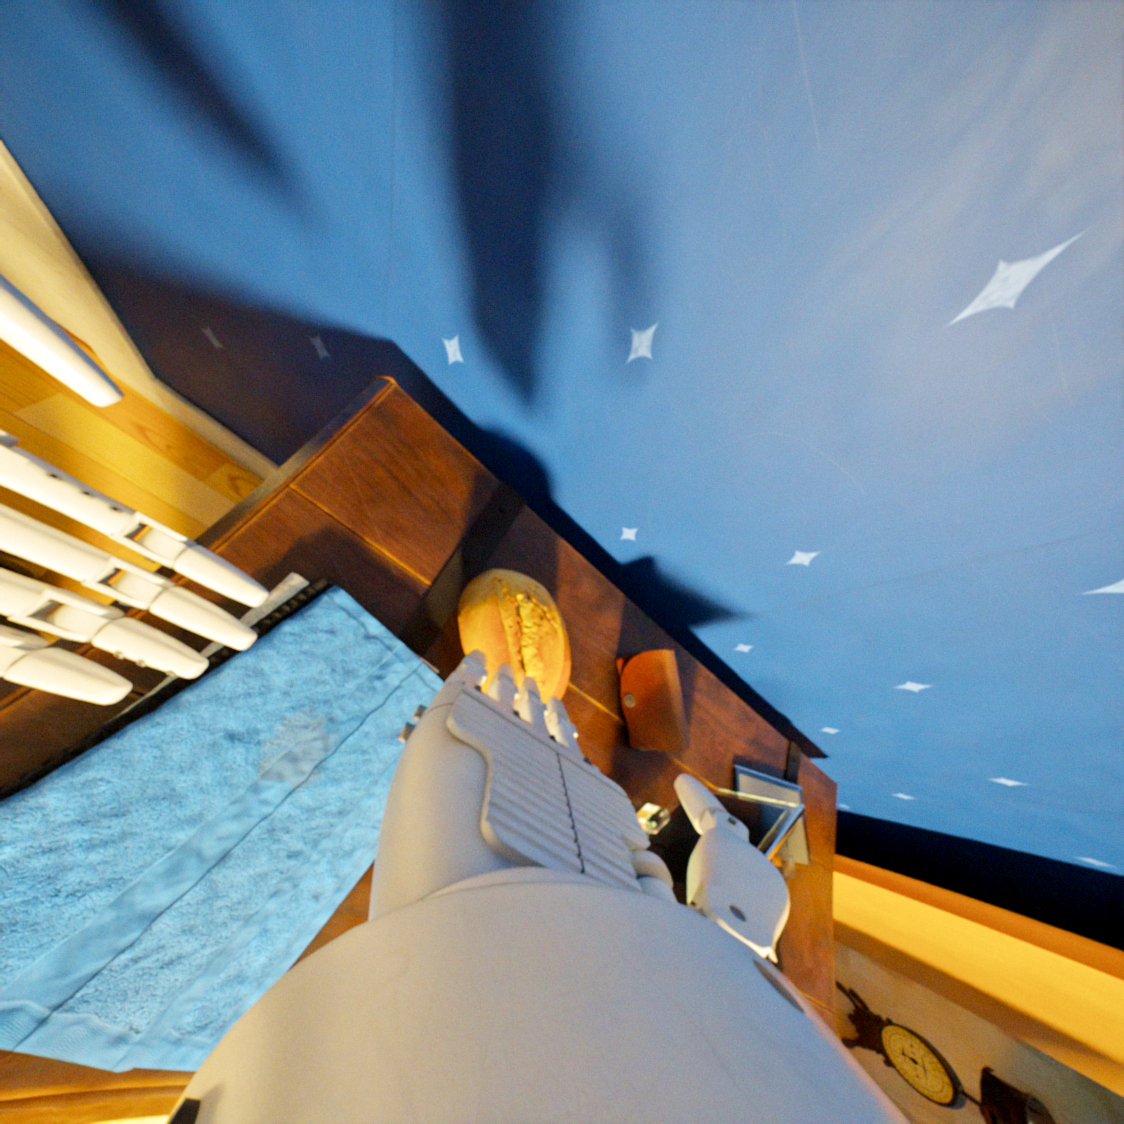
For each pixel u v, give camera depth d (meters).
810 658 0.502
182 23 0.290
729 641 0.542
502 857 0.063
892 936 0.973
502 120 0.243
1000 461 0.274
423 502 0.345
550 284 0.285
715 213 0.232
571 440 0.377
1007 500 0.290
